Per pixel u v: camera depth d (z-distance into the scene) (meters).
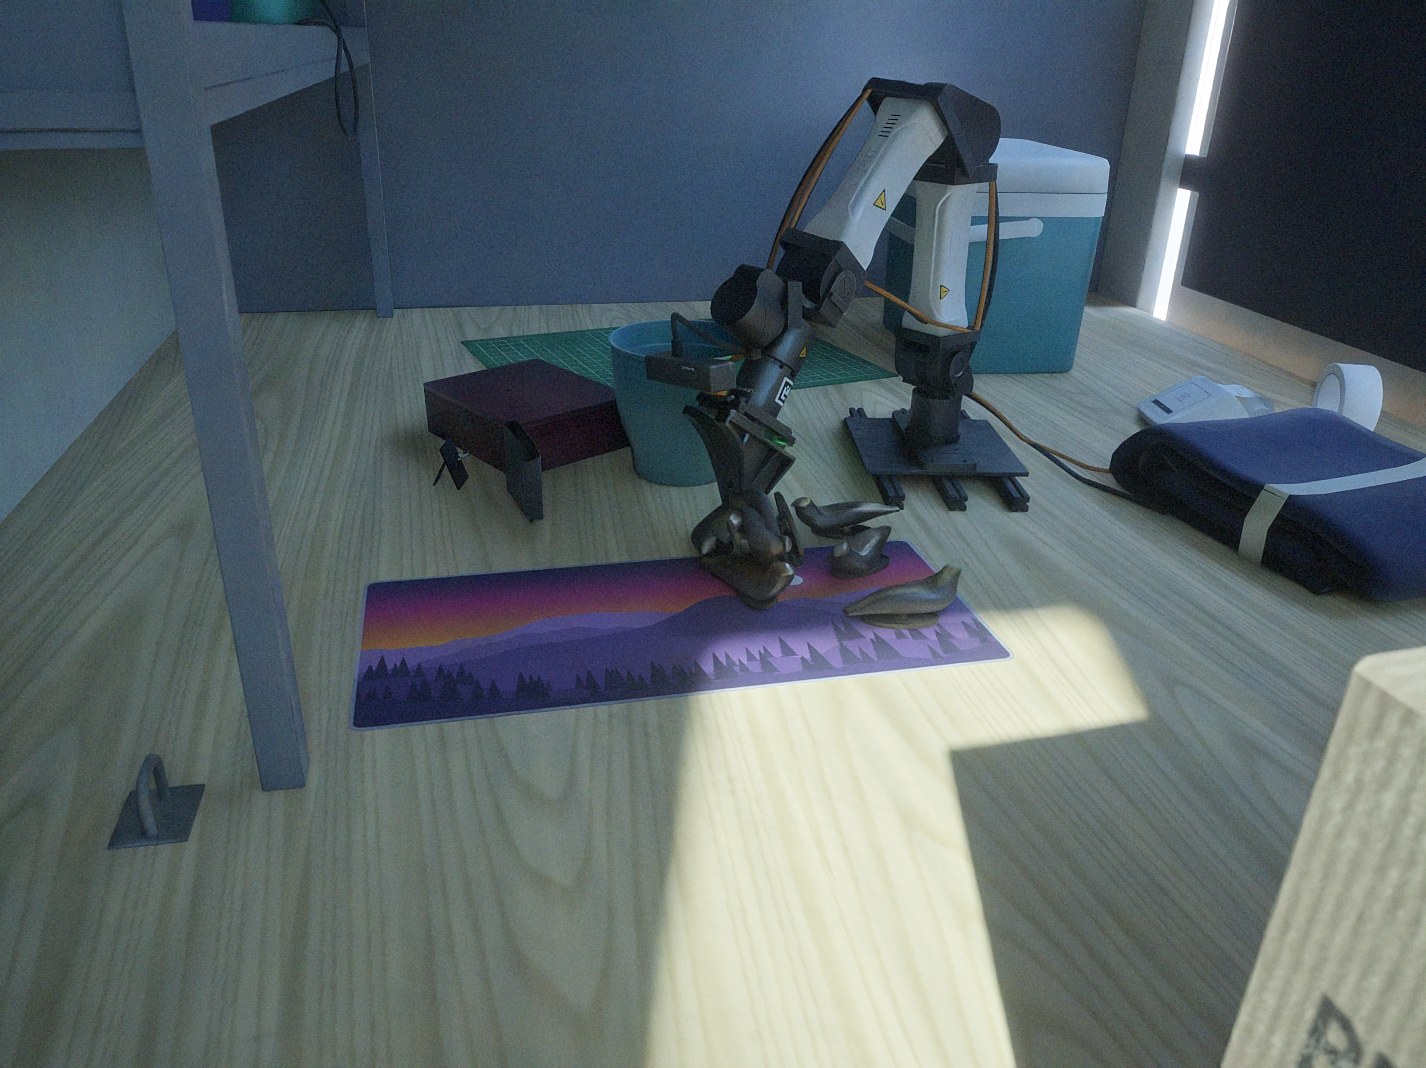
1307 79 1.804
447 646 0.944
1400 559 1.036
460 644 0.947
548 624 0.983
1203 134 2.087
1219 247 2.049
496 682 0.894
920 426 1.347
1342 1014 0.278
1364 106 1.693
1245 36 1.938
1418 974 0.255
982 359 1.753
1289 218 1.868
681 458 1.266
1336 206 1.764
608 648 0.948
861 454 1.335
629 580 1.067
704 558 1.067
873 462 1.311
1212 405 1.496
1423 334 1.618
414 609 1.002
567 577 1.069
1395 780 0.256
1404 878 0.256
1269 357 1.956
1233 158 1.993
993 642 0.974
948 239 1.225
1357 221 1.724
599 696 0.879
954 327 1.264
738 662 0.932
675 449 1.257
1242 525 1.160
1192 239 2.123
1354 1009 0.274
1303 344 1.873
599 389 1.399
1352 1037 0.276
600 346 1.851
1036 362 1.768
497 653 0.935
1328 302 1.796
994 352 1.751
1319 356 1.839
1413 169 1.614
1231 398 1.493
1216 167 2.040
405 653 0.931
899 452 1.345
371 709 0.854
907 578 1.086
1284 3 1.841
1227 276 2.033
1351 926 0.273
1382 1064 0.267
